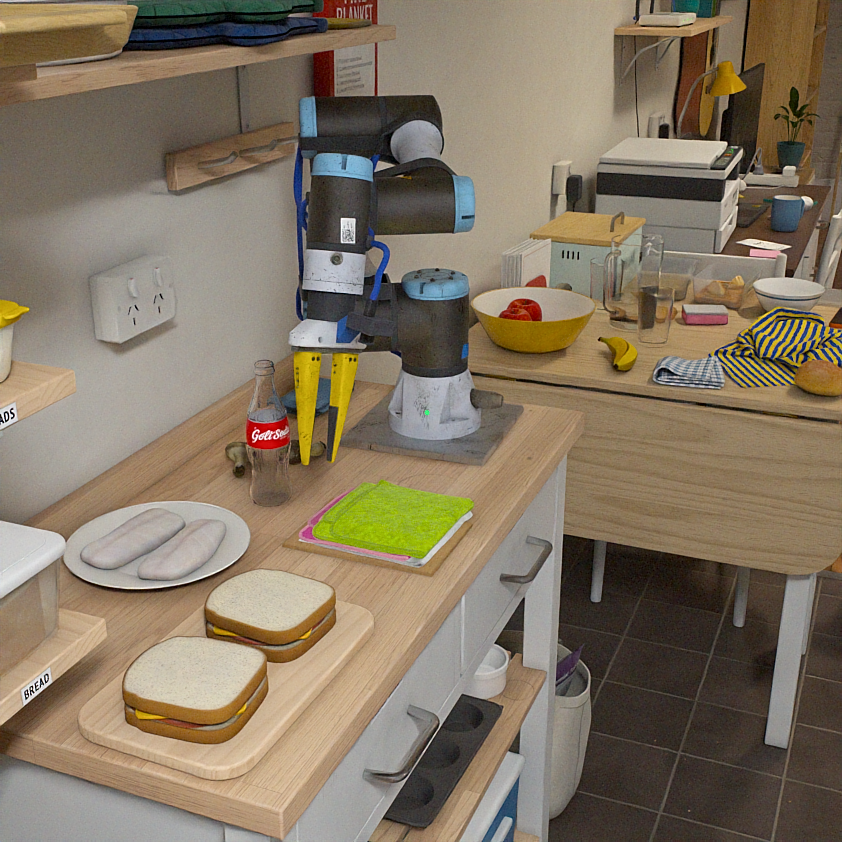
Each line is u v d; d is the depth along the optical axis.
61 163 1.221
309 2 1.340
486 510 1.364
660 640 2.702
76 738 0.974
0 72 0.731
